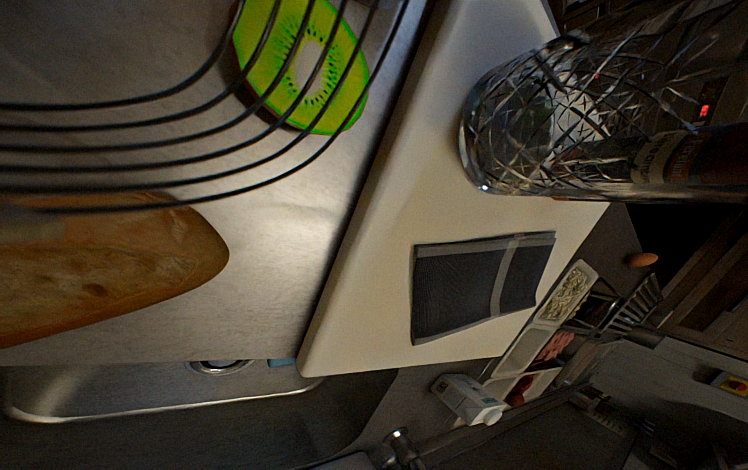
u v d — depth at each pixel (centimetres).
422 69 13.8
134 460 26.0
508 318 35.1
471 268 23.7
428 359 29.2
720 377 104.8
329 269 19.4
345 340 20.5
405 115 14.4
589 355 108.1
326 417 39.4
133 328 14.6
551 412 98.5
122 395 28.7
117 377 27.5
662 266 212.9
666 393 119.4
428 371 36.3
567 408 107.9
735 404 104.6
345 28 10.3
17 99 9.2
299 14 9.4
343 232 18.5
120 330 14.4
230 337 18.0
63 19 8.8
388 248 18.0
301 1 9.2
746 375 104.3
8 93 9.0
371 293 19.4
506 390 62.6
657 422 119.5
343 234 18.5
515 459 63.7
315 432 37.0
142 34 9.8
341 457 35.2
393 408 36.4
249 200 14.4
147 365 28.5
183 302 15.3
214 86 11.5
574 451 76.5
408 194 16.7
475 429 59.6
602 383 137.5
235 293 16.6
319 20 9.8
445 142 16.1
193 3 10.1
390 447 43.0
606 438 92.3
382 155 15.7
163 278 11.1
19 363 12.8
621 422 112.8
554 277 36.2
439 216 19.0
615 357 135.9
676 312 126.6
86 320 10.5
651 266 218.0
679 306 126.3
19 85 9.0
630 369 130.5
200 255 11.6
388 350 24.2
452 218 19.8
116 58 9.8
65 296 9.4
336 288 17.9
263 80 10.1
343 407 39.3
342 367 22.0
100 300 10.1
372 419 34.8
